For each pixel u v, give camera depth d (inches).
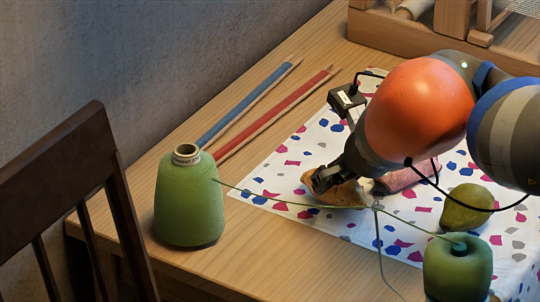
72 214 93.80
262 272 89.31
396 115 81.19
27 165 73.30
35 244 74.80
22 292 92.35
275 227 92.68
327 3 114.18
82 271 97.20
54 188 74.93
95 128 76.88
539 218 93.18
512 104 76.73
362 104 89.47
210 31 101.42
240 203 94.60
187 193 88.79
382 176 94.46
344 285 88.34
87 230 77.59
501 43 109.47
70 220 93.32
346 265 89.78
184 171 88.75
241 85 105.25
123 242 80.13
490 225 92.68
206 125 101.40
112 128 95.15
